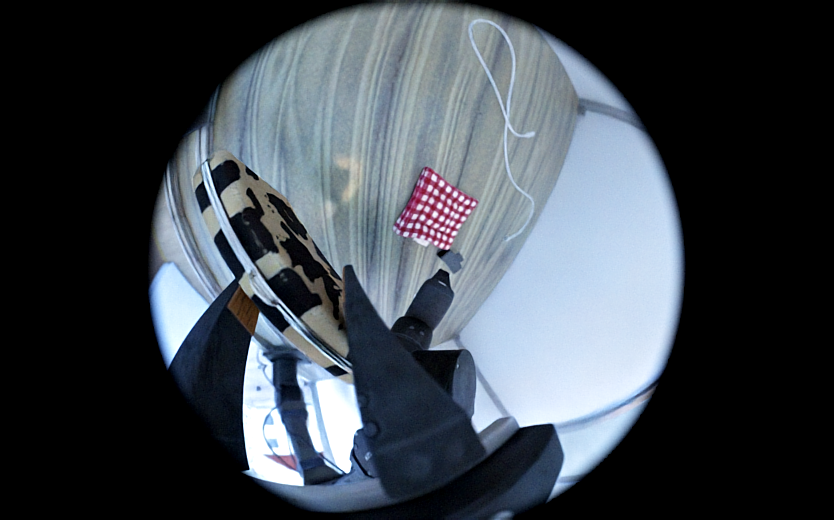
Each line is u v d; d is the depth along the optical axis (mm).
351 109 130
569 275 418
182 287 369
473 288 610
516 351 629
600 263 311
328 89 100
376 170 199
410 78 123
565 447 309
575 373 355
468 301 681
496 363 739
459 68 122
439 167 235
